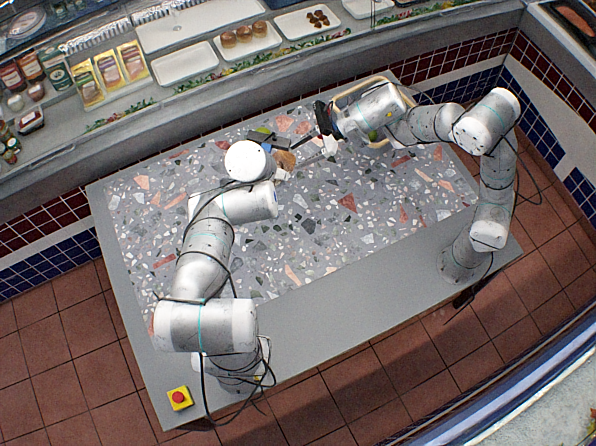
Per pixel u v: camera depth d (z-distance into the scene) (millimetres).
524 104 2674
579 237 2546
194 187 1846
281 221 1770
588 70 2040
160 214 1793
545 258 2491
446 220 1763
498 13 2218
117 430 2109
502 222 1288
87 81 1903
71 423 2115
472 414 1285
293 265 1689
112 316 2388
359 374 2238
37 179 1760
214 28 2125
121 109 1973
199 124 1971
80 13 2163
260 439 2099
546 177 2747
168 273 1681
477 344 2283
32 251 2110
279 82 1993
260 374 1133
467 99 2889
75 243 2243
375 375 2233
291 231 1751
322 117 1296
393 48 2124
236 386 1398
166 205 1811
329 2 2289
